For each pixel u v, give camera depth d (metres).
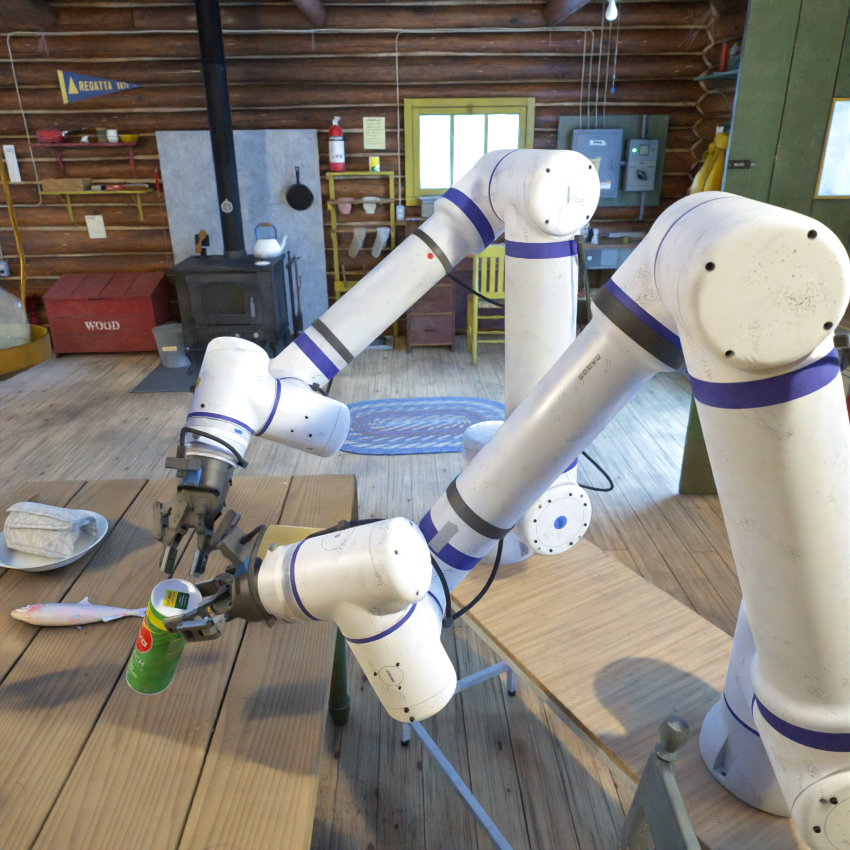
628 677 1.245
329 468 3.567
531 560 1.590
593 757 1.897
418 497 3.271
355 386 4.731
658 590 1.480
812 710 0.750
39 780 0.966
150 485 1.784
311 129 5.233
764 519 0.680
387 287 1.257
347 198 5.330
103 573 1.425
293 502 1.693
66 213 5.455
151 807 0.925
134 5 4.965
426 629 0.842
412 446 3.786
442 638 2.353
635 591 1.478
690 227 0.648
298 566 0.813
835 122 3.657
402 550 0.778
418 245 1.265
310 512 1.647
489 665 2.231
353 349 1.273
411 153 5.337
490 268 4.817
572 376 0.816
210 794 0.943
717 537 2.918
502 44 5.103
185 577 1.409
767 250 0.563
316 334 1.255
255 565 0.875
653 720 1.153
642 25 5.120
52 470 3.583
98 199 5.426
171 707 1.087
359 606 0.791
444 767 1.716
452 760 1.894
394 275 1.259
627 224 5.644
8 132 5.232
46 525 1.432
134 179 5.406
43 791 0.950
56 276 5.672
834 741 0.742
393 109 5.258
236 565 0.858
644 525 3.014
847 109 3.632
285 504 1.684
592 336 0.807
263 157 5.297
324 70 5.130
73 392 4.684
